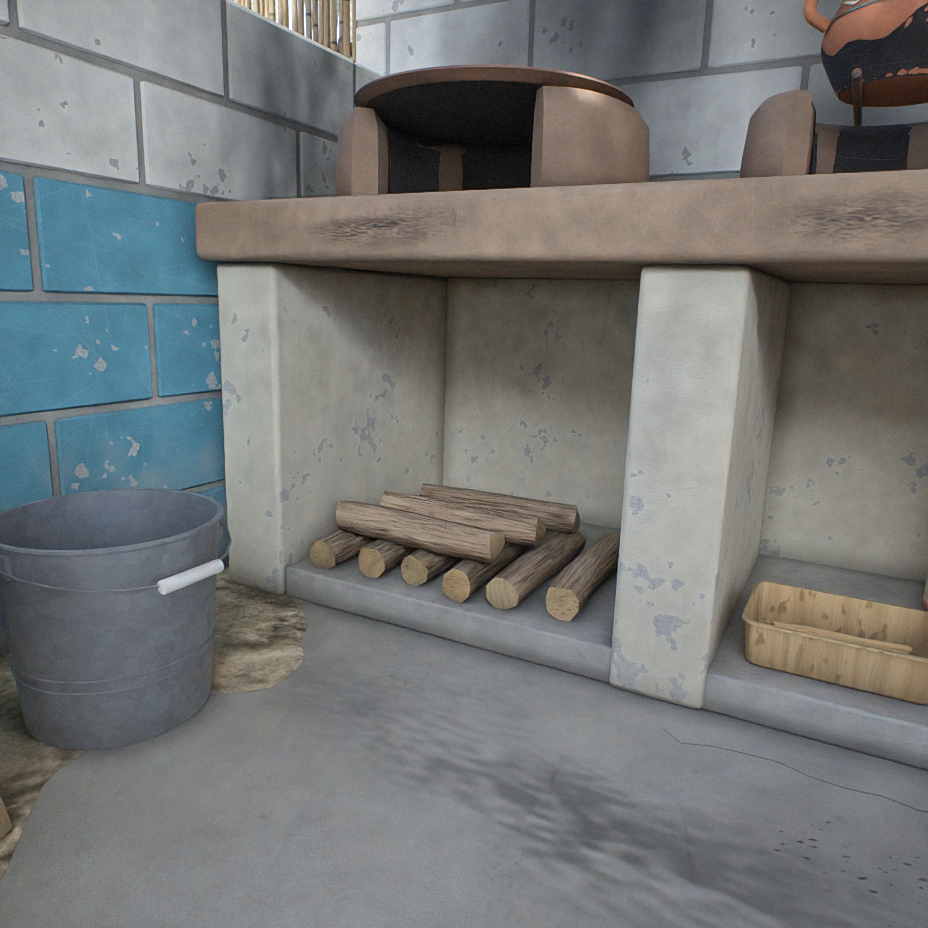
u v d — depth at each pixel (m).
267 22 1.441
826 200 0.833
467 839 0.783
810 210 0.842
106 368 1.229
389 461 1.667
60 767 0.879
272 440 1.334
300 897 0.701
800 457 1.485
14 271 1.079
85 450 1.215
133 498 1.104
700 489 0.986
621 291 1.597
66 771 0.873
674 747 0.959
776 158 1.020
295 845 0.767
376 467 1.624
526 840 0.785
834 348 1.422
